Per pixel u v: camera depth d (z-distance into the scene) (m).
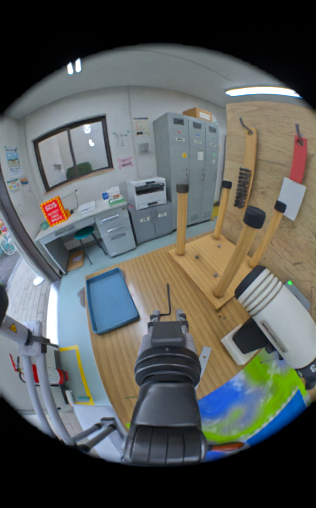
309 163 0.073
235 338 0.133
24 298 1.096
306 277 0.168
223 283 0.212
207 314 0.238
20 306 0.980
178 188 0.226
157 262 0.366
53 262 1.324
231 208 0.366
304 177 0.105
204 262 0.331
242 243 0.147
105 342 0.202
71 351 0.731
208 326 0.218
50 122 0.472
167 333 0.104
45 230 1.029
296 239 0.185
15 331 0.062
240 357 0.119
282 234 0.223
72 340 0.816
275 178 0.180
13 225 0.670
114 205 1.202
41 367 0.066
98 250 1.806
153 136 1.246
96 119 0.830
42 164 0.859
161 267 0.350
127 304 0.267
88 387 0.504
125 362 0.173
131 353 0.187
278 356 0.121
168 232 1.947
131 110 0.853
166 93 0.735
